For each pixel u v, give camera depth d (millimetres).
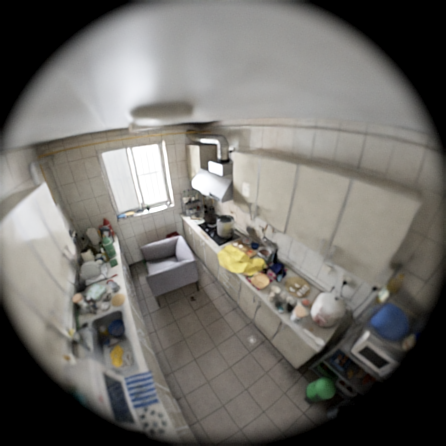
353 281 1285
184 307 2310
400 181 825
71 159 1885
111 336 1370
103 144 2053
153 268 2379
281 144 1555
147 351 1388
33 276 611
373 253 852
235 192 1920
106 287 1686
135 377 947
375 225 812
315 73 240
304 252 1701
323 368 1370
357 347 960
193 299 2431
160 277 2040
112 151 2269
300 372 1472
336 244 1064
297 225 1317
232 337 1918
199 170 2485
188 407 1219
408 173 768
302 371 1478
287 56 188
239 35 141
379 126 831
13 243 527
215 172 2204
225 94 483
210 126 2483
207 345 1833
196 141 2426
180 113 679
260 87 385
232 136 2130
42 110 295
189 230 3109
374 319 875
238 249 2211
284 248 1941
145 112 626
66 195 2016
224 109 893
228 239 2462
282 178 1309
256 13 99
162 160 2796
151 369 1166
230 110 947
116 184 2502
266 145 1716
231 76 300
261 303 1691
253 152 1649
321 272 1572
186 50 176
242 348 1790
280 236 1944
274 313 1469
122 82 270
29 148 1238
